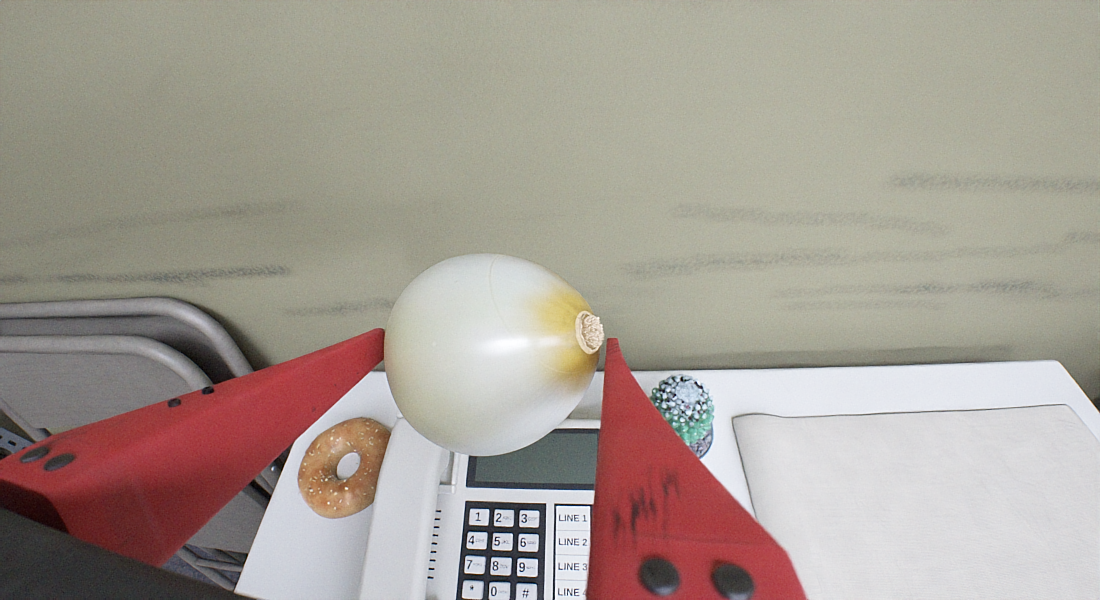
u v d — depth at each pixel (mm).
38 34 234
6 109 274
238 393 91
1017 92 240
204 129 294
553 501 313
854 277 383
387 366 133
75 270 424
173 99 275
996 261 355
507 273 127
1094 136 254
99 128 291
